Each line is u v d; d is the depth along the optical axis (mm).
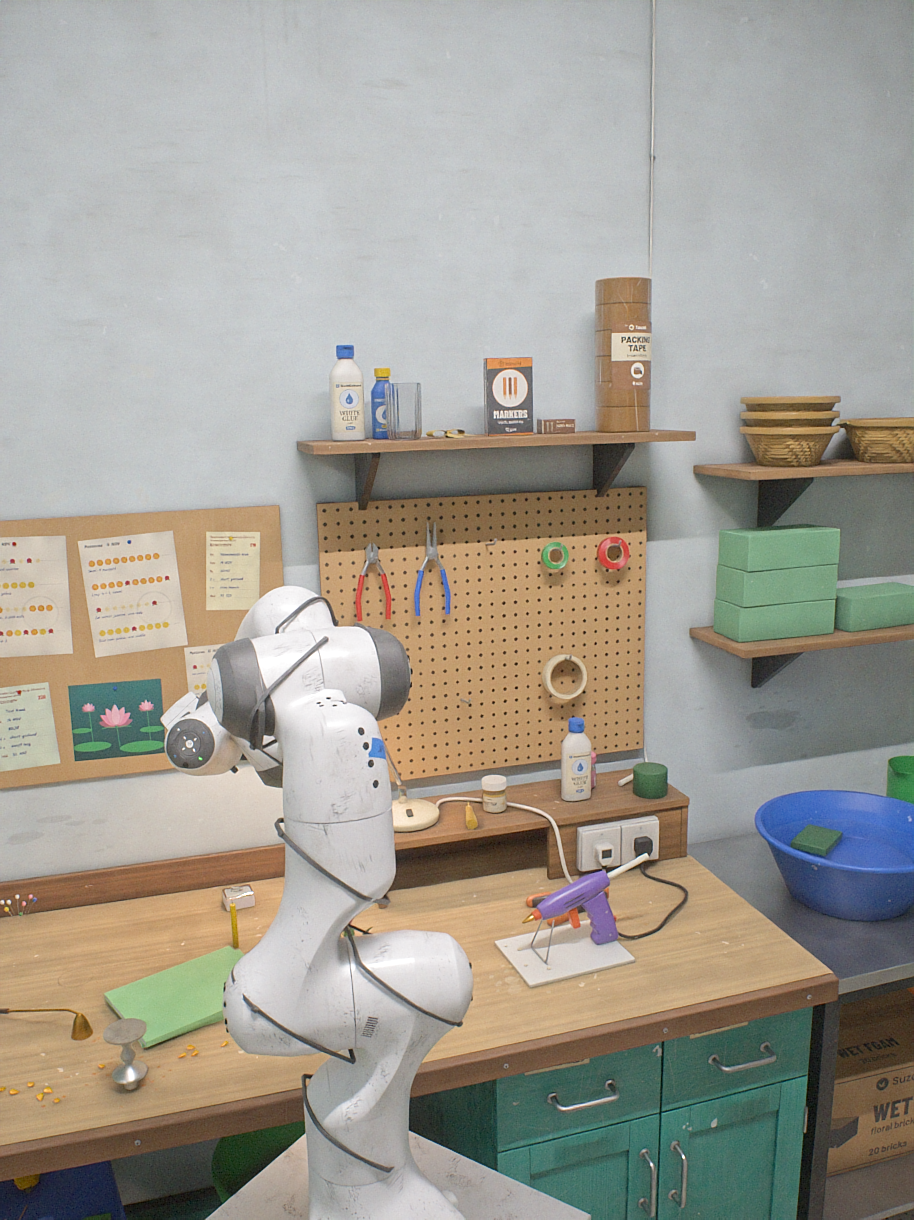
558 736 2172
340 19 1793
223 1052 1497
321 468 1939
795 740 2384
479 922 1862
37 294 1737
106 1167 1744
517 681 2119
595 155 1977
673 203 2042
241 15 1745
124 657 1889
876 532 2339
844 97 2108
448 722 2091
